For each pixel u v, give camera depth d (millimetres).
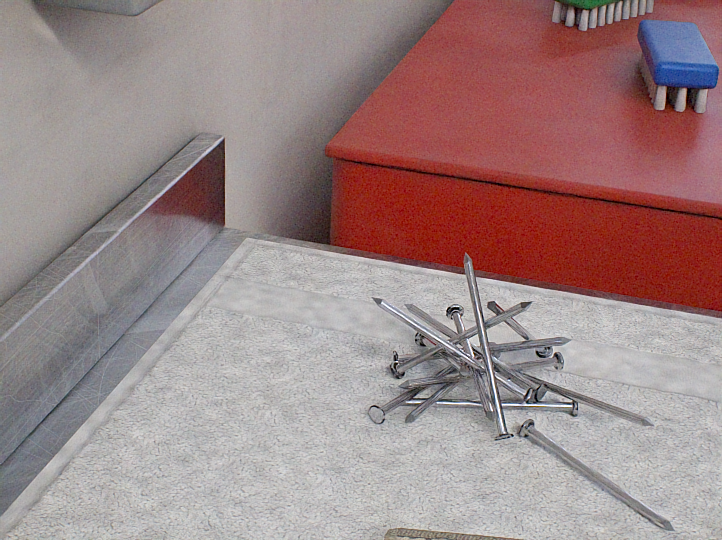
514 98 932
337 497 569
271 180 952
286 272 756
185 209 747
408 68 981
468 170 816
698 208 784
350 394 643
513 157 833
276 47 913
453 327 707
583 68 999
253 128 895
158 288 728
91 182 669
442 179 829
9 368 578
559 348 692
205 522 550
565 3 1087
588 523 561
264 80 900
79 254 641
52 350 615
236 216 891
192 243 767
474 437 615
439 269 778
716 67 903
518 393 627
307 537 544
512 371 641
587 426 627
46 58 602
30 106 596
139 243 692
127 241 677
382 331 700
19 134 590
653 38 953
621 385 662
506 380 627
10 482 576
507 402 632
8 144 582
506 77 972
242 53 849
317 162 1058
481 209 830
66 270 626
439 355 644
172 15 732
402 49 1277
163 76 734
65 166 638
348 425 619
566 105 924
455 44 1039
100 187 680
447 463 596
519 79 970
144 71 708
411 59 1000
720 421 637
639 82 976
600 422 631
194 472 581
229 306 717
